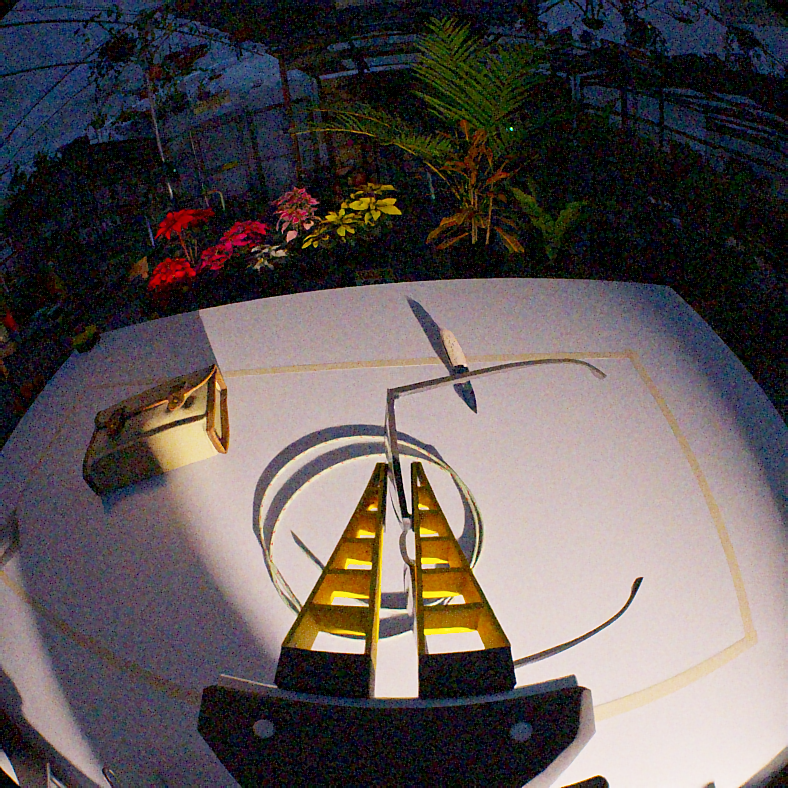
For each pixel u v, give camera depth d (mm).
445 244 1068
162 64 1853
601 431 417
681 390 448
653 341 547
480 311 660
